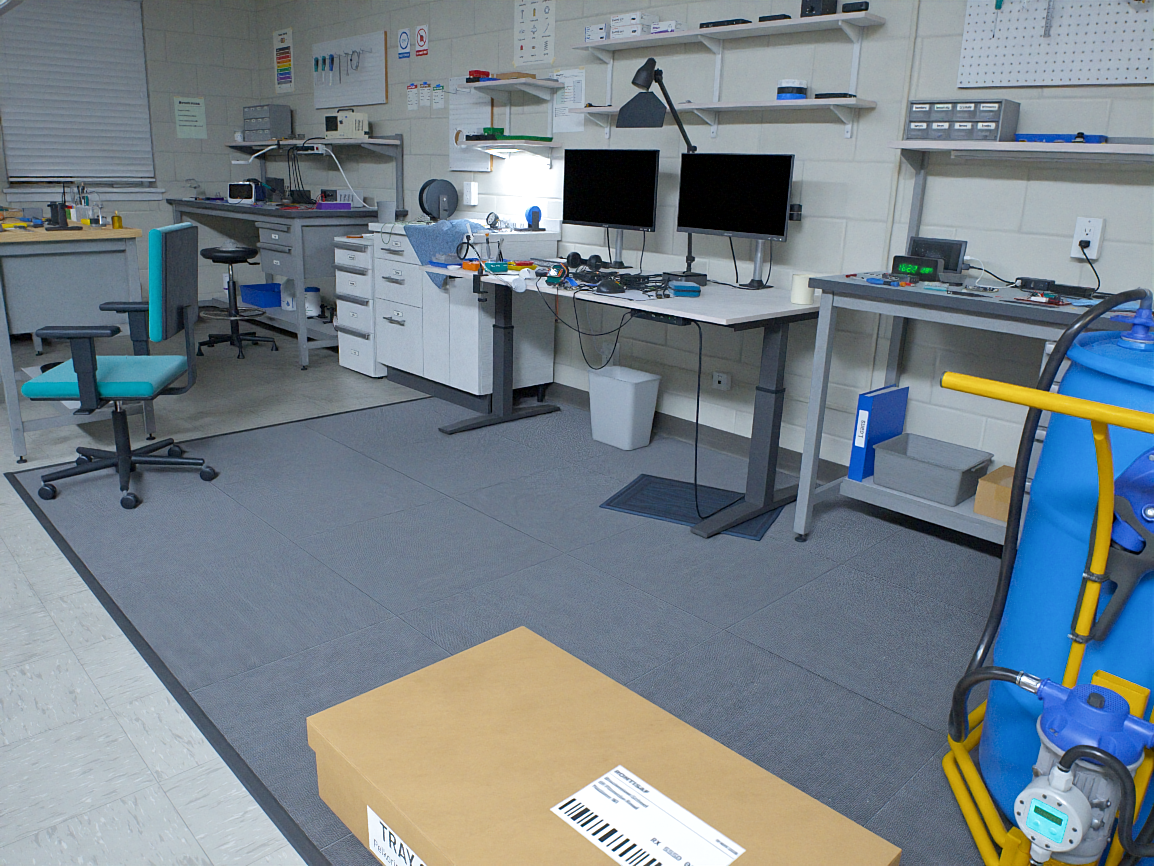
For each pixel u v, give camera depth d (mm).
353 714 1522
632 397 3533
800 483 2717
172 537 2620
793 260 3227
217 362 4973
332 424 3846
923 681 1995
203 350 5283
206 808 1511
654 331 3804
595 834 1261
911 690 1958
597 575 2484
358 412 4050
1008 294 2332
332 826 1486
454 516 2871
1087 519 1223
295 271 4691
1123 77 2313
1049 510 1303
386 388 4513
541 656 1734
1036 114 2519
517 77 3881
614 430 3643
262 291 5781
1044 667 1308
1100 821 1083
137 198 5764
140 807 1503
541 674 1671
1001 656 1441
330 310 5330
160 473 3158
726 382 3520
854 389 3140
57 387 2717
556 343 4294
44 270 3137
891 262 2945
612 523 2862
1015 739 1379
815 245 3148
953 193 2746
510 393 3923
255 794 1550
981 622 2279
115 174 5673
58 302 3197
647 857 1220
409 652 2047
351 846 1442
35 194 5326
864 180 2962
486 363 3988
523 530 2779
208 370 4772
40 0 5115
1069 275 2537
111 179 5637
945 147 2526
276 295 5867
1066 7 2382
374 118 5135
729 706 1880
